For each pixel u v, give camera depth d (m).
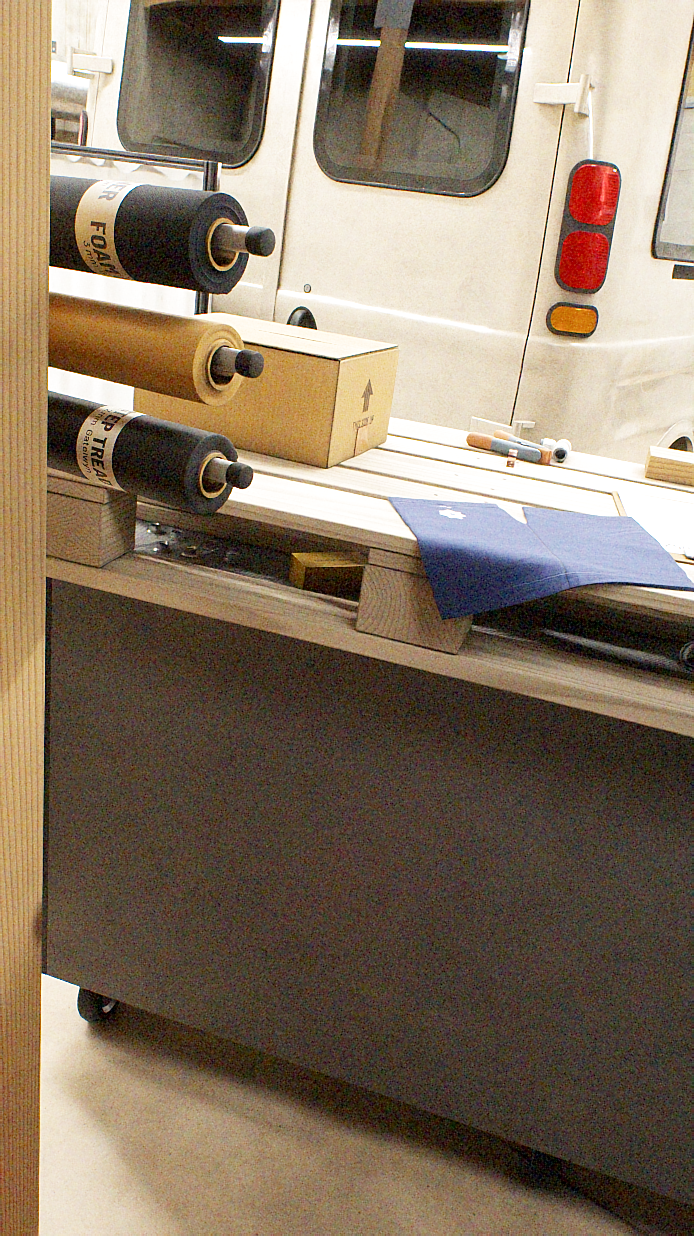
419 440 1.686
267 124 2.869
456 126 9.055
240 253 0.905
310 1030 1.569
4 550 0.912
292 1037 1.586
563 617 1.442
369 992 1.506
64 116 5.190
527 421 2.670
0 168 0.785
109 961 1.654
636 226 2.642
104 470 0.981
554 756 1.280
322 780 1.402
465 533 1.187
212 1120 1.684
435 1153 1.680
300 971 1.534
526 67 2.451
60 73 5.004
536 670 1.182
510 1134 1.517
